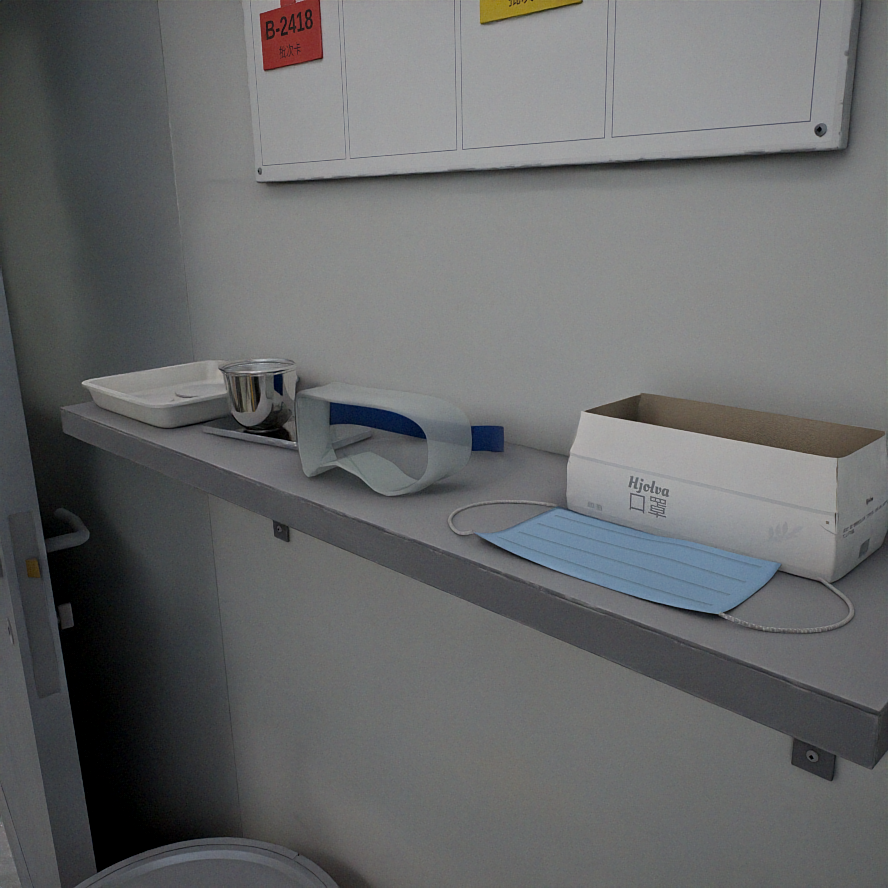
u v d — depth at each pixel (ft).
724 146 1.882
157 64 3.561
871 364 1.803
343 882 3.877
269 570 3.769
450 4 2.341
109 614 5.269
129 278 4.144
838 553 1.578
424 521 1.962
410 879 3.477
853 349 1.823
